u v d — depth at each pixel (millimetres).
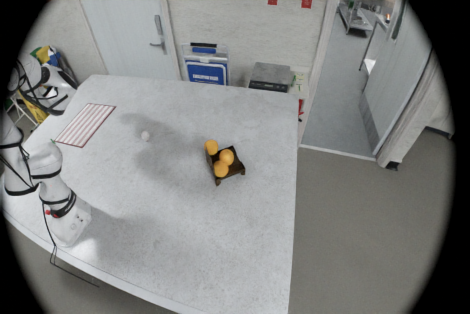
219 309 689
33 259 1632
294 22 1462
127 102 1469
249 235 848
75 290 1499
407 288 1383
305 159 2240
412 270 1462
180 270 774
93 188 1019
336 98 2901
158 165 1095
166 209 935
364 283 1463
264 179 1013
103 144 1214
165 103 1434
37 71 631
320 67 1636
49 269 1590
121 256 809
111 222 903
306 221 1812
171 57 1961
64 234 808
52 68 780
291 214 895
